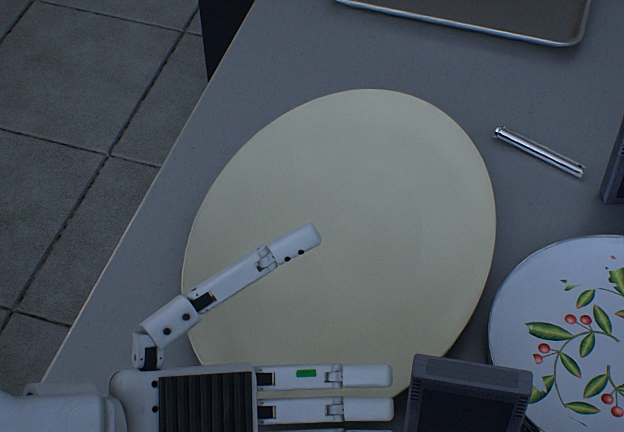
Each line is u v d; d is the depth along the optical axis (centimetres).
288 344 80.7
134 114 226.2
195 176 93.1
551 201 91.0
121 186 212.1
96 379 79.7
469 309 80.4
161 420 57.7
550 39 102.0
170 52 238.9
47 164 216.1
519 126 96.9
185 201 91.2
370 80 101.1
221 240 86.5
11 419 50.0
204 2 197.3
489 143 95.5
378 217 89.1
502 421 71.0
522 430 76.7
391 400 61.6
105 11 247.8
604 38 104.8
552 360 79.9
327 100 95.5
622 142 84.9
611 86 100.3
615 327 81.8
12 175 214.2
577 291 84.1
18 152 218.4
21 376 183.3
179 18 246.0
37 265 199.3
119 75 233.4
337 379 62.3
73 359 80.9
